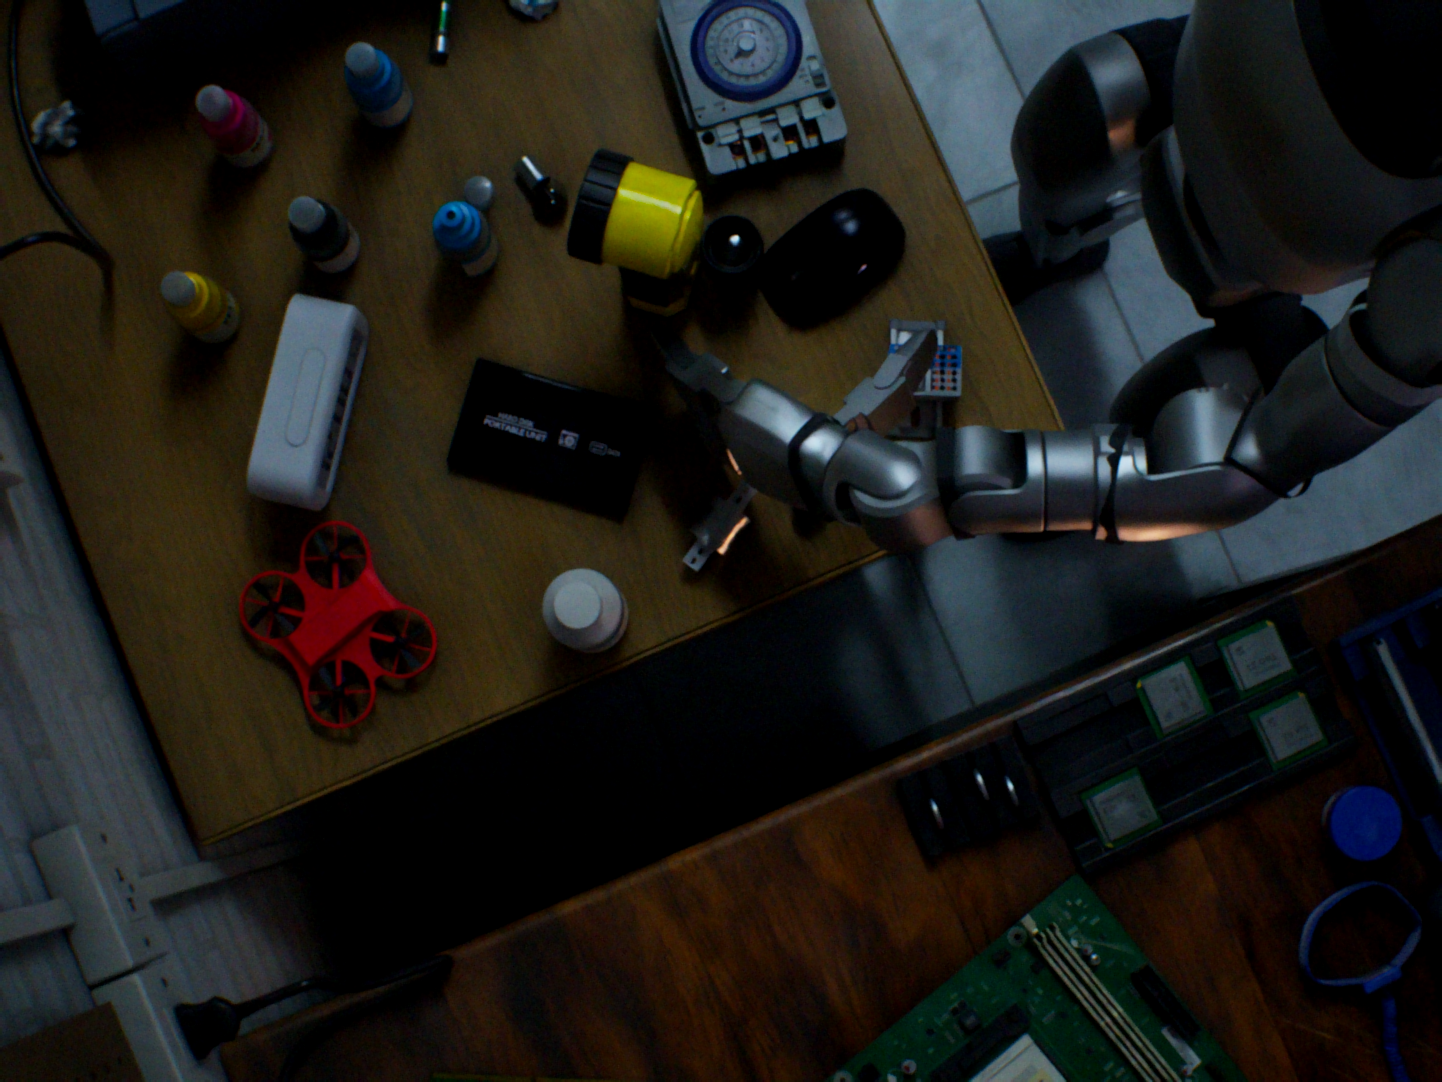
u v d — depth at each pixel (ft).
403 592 4.919
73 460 4.904
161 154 4.973
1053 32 7.668
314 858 6.165
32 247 4.939
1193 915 4.358
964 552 7.499
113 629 5.026
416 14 5.030
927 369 4.660
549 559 4.942
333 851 6.467
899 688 7.450
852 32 5.078
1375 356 3.995
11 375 4.999
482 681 4.911
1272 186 4.111
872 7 5.087
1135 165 5.674
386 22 5.025
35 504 4.778
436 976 4.247
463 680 4.909
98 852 3.874
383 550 4.924
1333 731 4.368
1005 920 4.339
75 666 4.585
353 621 4.822
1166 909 4.357
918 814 4.309
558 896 6.899
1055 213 6.096
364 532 4.925
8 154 4.954
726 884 4.318
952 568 7.493
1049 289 7.589
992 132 7.626
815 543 4.975
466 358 4.970
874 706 7.441
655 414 4.974
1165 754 4.354
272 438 4.683
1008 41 7.657
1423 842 4.369
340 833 6.687
